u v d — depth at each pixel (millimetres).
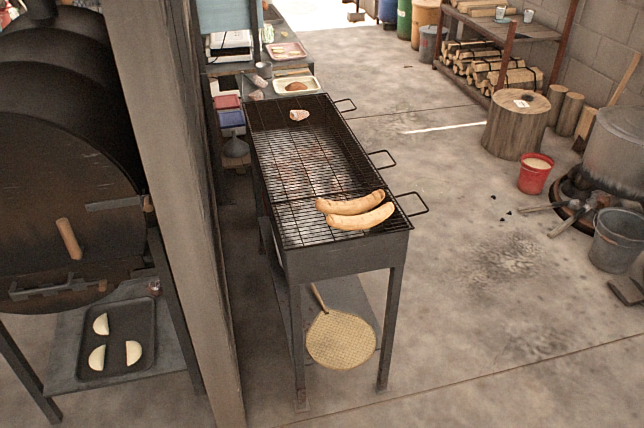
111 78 1331
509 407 1784
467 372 1909
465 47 4178
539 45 3729
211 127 2492
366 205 1375
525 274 2341
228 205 2807
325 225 1565
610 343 2011
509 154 3159
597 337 2032
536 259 2424
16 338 2047
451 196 2862
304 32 5384
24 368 1525
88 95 1165
